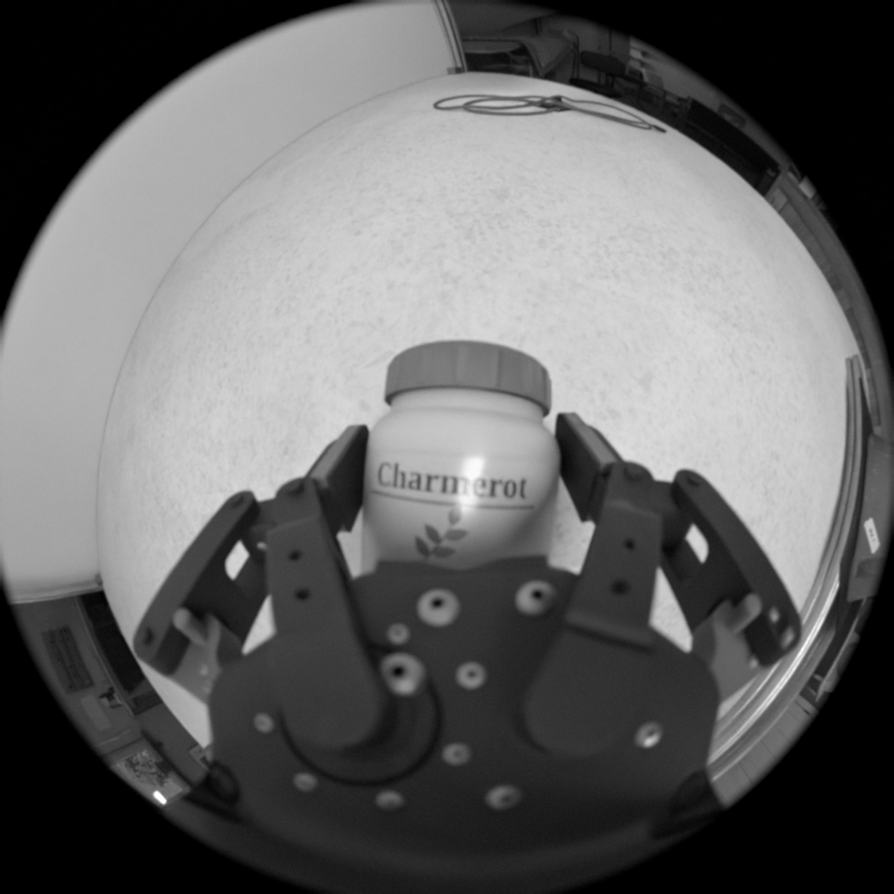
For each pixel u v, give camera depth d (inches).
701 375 4.74
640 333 5.12
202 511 7.18
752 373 4.28
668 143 4.37
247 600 2.19
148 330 9.77
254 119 5.09
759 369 4.19
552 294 5.56
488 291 5.83
